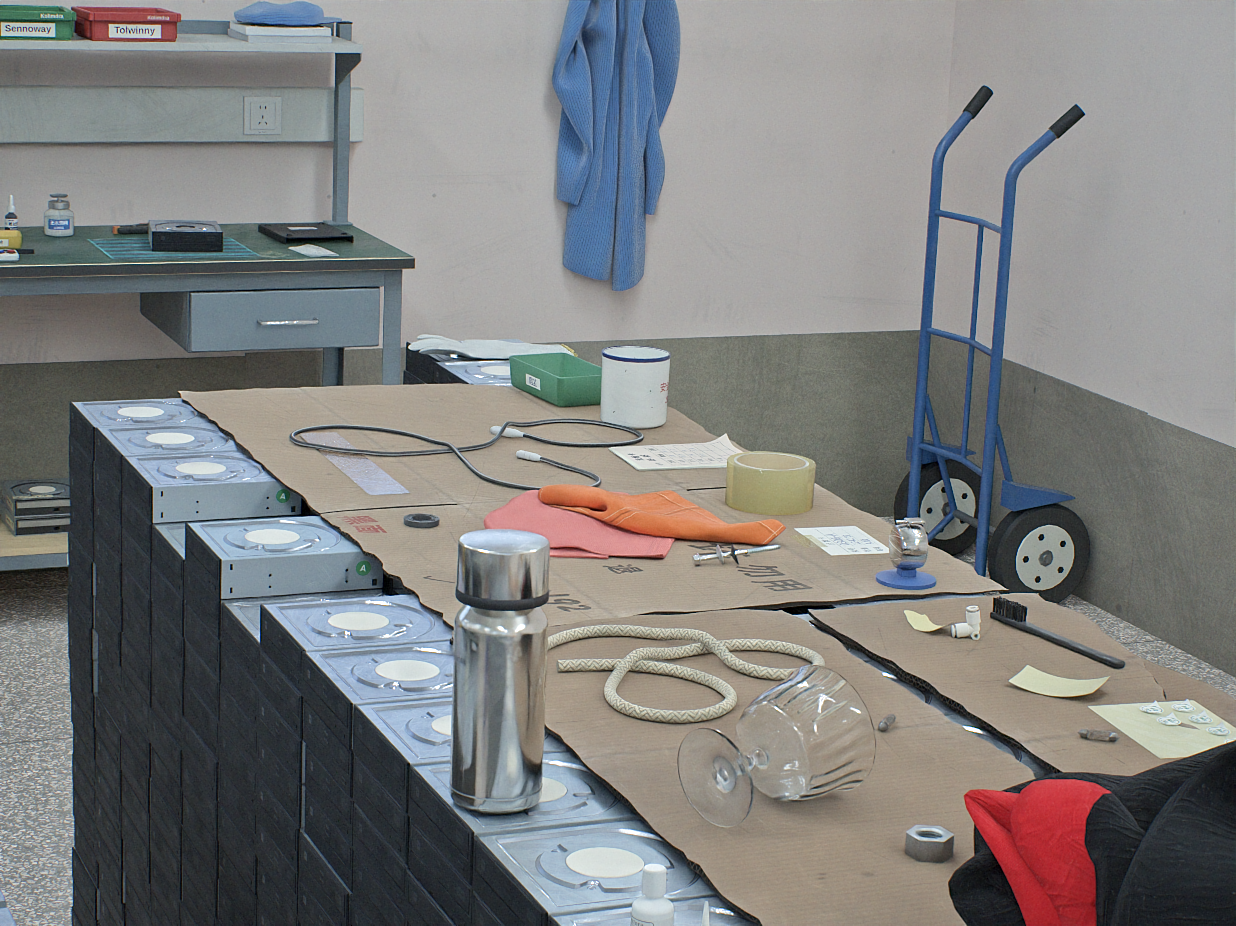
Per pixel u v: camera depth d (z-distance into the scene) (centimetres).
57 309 585.5
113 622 307.5
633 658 225.2
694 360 648.9
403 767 206.0
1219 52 554.3
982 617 247.7
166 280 538.8
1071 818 167.9
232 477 292.6
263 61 590.6
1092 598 609.0
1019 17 627.1
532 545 192.3
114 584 305.7
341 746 222.2
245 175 595.0
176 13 553.0
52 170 578.0
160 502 286.9
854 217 657.4
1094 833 166.8
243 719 253.1
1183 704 224.1
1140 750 212.6
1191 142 565.1
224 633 258.7
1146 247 582.7
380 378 618.1
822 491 295.2
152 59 580.9
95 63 576.3
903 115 656.1
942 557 269.9
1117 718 220.1
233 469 295.5
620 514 271.9
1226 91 552.7
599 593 251.5
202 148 589.8
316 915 230.9
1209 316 562.2
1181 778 170.2
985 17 641.5
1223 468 559.5
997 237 641.4
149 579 288.5
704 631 239.0
